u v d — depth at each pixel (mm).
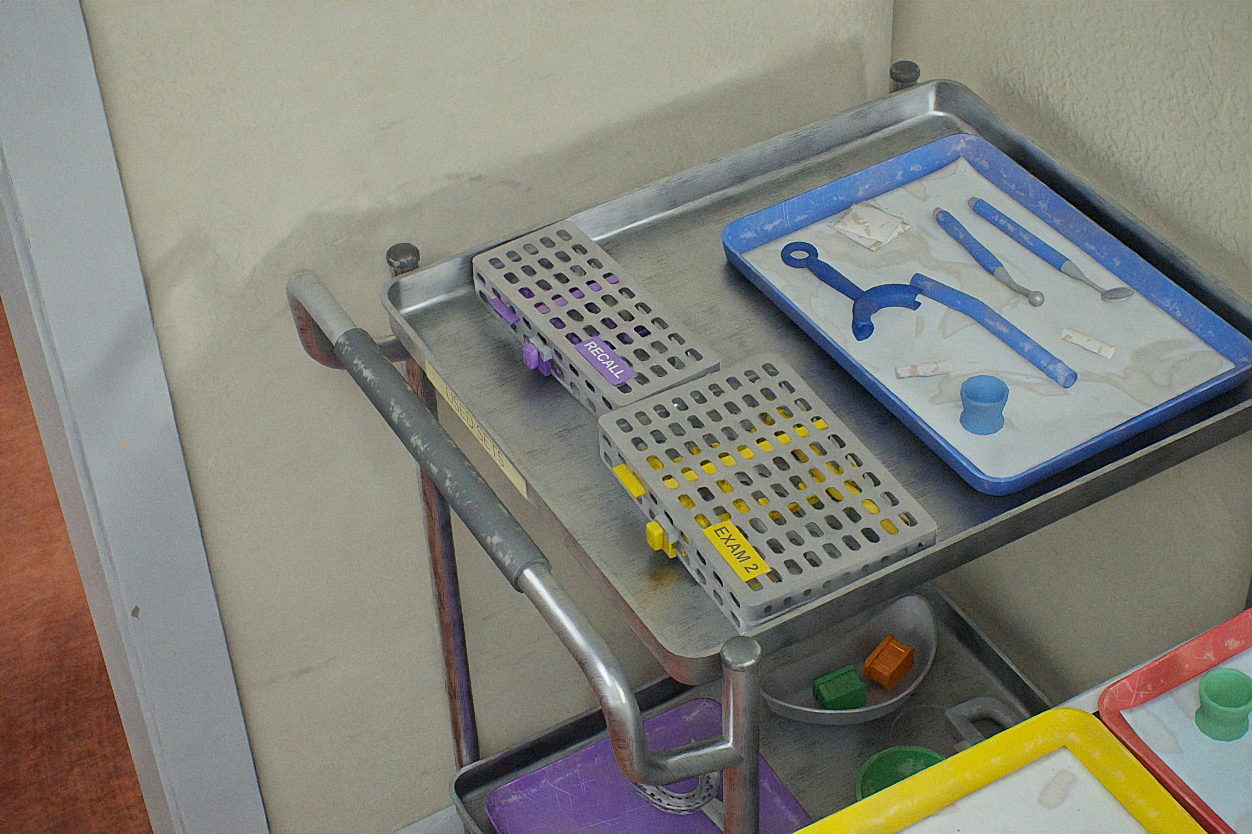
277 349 1759
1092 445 1470
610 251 1678
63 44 1488
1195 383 1533
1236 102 1543
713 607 1396
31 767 2389
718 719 2047
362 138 1683
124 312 1641
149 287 1661
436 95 1695
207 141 1612
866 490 1422
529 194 1802
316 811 2113
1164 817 1209
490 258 1620
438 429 1420
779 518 1452
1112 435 1476
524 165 1781
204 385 1742
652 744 2032
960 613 2102
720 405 1489
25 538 2656
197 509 1813
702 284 1643
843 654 2084
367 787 2132
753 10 1812
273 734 2019
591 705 2240
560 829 1963
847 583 1381
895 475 1481
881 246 1661
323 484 1870
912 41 1885
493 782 2007
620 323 1559
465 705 1936
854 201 1708
